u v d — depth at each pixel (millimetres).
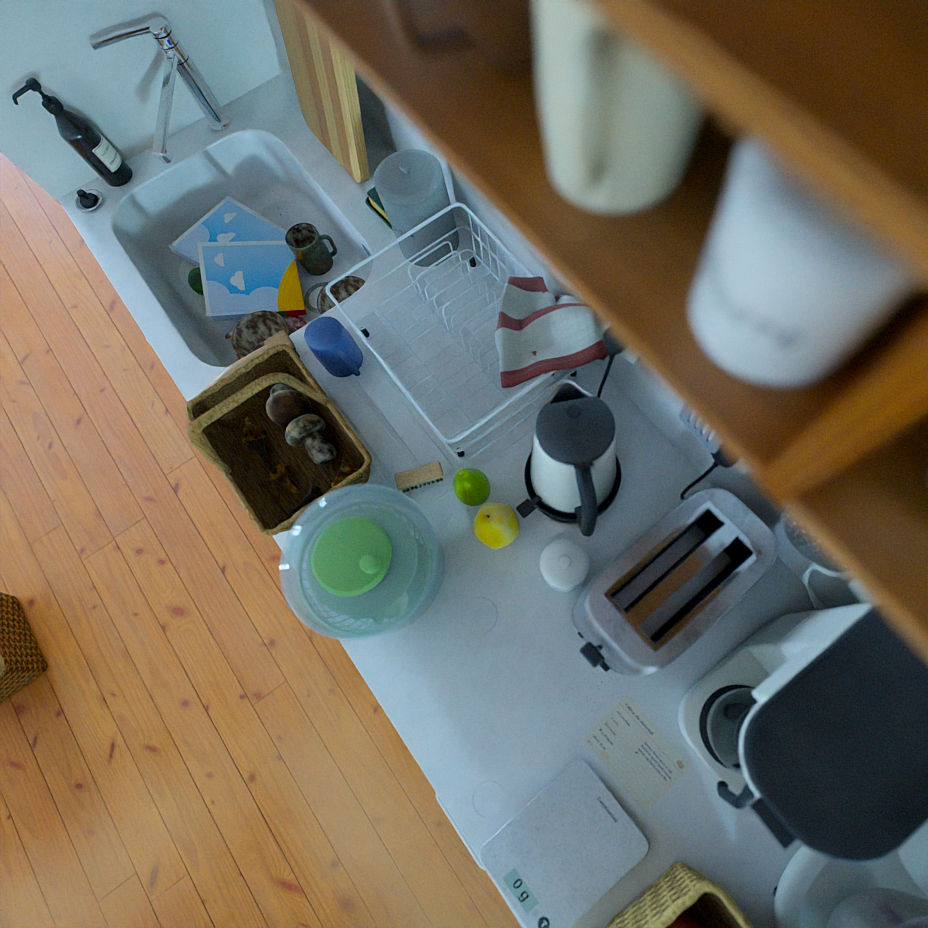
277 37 1158
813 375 213
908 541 202
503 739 791
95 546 1835
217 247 1170
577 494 776
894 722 495
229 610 1748
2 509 1891
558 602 844
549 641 827
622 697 799
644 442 914
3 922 1523
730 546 710
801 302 173
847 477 210
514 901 716
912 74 114
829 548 207
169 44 1008
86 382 2024
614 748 779
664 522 677
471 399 953
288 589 1759
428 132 274
